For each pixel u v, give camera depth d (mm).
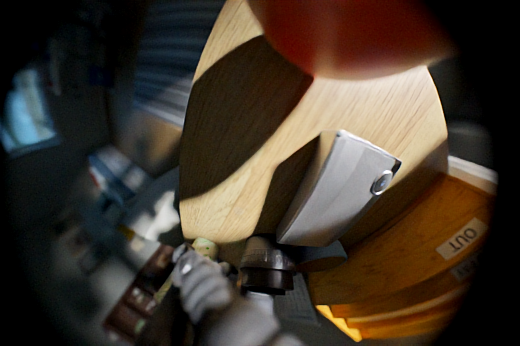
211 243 148
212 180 80
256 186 75
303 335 108
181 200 106
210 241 150
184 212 119
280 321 189
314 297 92
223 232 122
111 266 617
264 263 73
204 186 86
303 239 76
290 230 71
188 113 56
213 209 100
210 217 109
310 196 53
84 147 736
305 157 57
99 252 608
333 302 66
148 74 583
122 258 794
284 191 72
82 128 608
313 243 77
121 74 563
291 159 60
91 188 1011
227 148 64
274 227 96
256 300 171
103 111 840
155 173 1291
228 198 87
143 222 393
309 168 57
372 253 65
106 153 1027
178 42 429
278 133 54
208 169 76
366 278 54
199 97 50
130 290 532
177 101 718
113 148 1190
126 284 596
